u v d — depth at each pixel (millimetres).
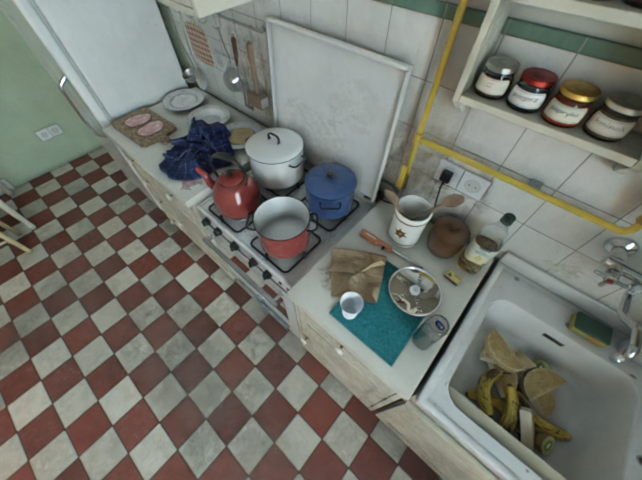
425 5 699
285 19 1013
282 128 1240
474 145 836
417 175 1048
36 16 1153
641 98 535
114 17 1331
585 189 716
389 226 1076
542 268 937
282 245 961
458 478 1074
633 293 714
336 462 1364
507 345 942
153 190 1773
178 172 1301
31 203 2351
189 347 1676
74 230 2185
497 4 532
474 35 674
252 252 1098
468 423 745
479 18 645
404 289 941
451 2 670
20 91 2170
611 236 742
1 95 2107
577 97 546
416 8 716
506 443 740
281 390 1543
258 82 1342
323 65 976
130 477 1334
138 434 1431
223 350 1666
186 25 1340
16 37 2011
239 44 1264
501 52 660
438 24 709
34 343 1693
